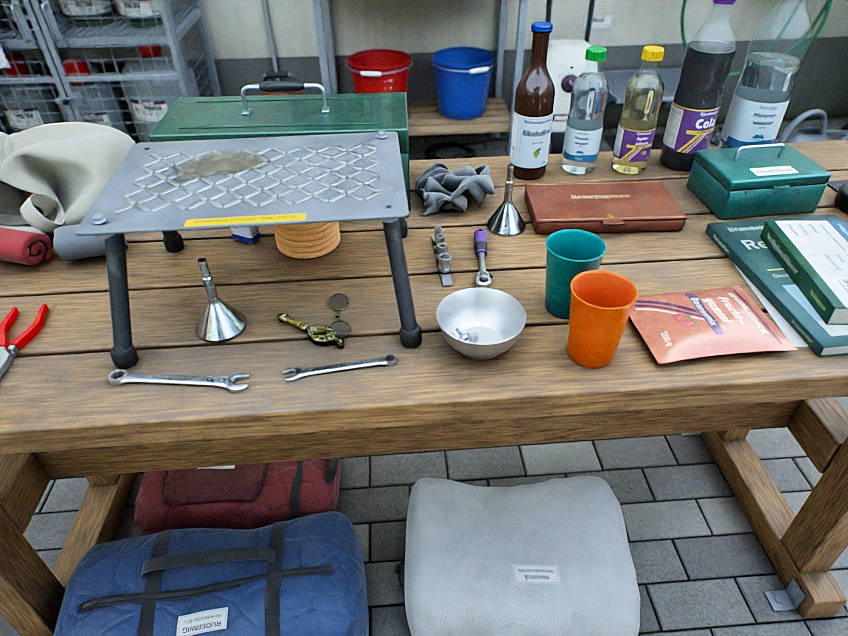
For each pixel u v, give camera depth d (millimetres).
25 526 1109
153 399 705
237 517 1375
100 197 713
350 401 699
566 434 1234
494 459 1593
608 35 3006
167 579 1121
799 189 989
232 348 772
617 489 1518
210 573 1129
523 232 984
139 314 827
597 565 1151
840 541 1200
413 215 1030
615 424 1226
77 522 1383
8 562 1058
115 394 711
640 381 720
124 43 2383
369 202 699
